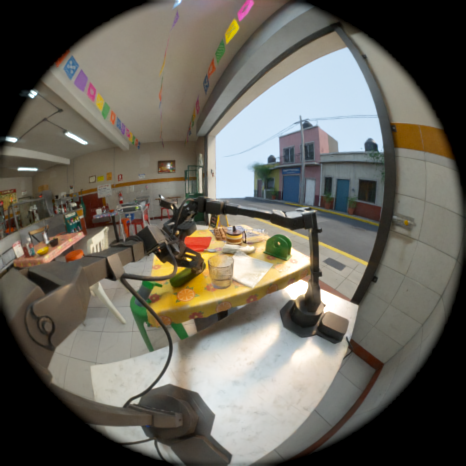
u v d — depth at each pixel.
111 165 3.604
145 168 4.207
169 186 4.757
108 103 1.232
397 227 0.348
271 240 0.609
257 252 0.656
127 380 0.169
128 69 0.694
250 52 0.619
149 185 4.443
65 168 2.599
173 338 0.808
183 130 3.478
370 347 0.354
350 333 0.292
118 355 0.525
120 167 3.787
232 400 0.174
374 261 0.451
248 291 0.403
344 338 0.285
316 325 0.379
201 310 0.350
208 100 1.937
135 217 4.527
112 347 0.566
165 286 0.407
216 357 0.315
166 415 0.065
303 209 0.357
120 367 0.201
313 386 0.166
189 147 4.612
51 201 2.497
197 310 0.346
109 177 3.698
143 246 0.205
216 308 0.371
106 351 0.508
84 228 2.889
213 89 1.638
